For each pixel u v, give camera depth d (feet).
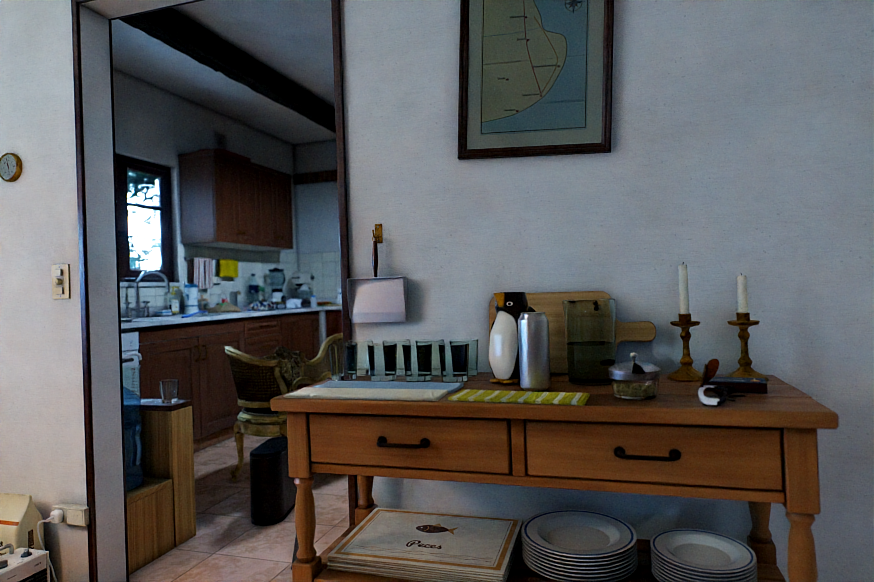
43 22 6.752
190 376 12.472
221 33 11.598
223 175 15.022
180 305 14.847
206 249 15.865
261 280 18.256
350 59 5.587
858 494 4.355
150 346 11.410
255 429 9.939
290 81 14.219
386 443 3.939
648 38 4.784
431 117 5.346
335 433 4.168
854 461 4.361
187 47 10.993
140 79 13.869
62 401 6.685
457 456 3.898
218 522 8.728
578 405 3.589
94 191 6.684
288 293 19.720
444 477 3.939
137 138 13.739
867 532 4.338
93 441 6.553
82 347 6.534
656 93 4.767
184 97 15.223
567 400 3.651
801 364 4.463
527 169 5.084
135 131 13.689
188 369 12.406
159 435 7.983
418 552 4.298
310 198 20.236
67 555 6.671
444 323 5.315
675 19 4.722
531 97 5.036
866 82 4.331
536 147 5.007
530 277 5.080
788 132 4.484
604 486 3.629
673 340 4.735
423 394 4.068
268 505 8.556
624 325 4.733
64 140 6.663
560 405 3.608
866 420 4.338
